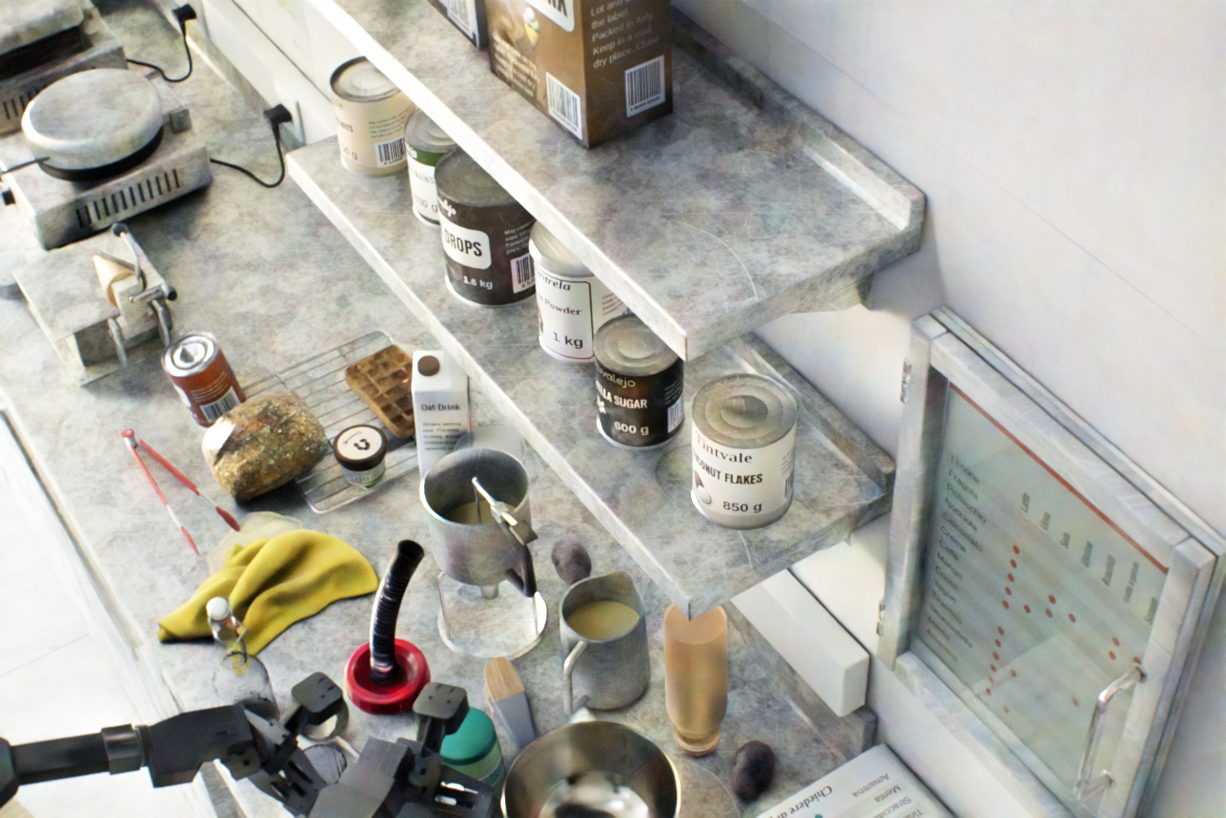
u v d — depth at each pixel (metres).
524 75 1.726
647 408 1.838
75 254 2.792
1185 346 1.357
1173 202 1.302
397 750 1.719
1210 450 1.381
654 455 1.873
